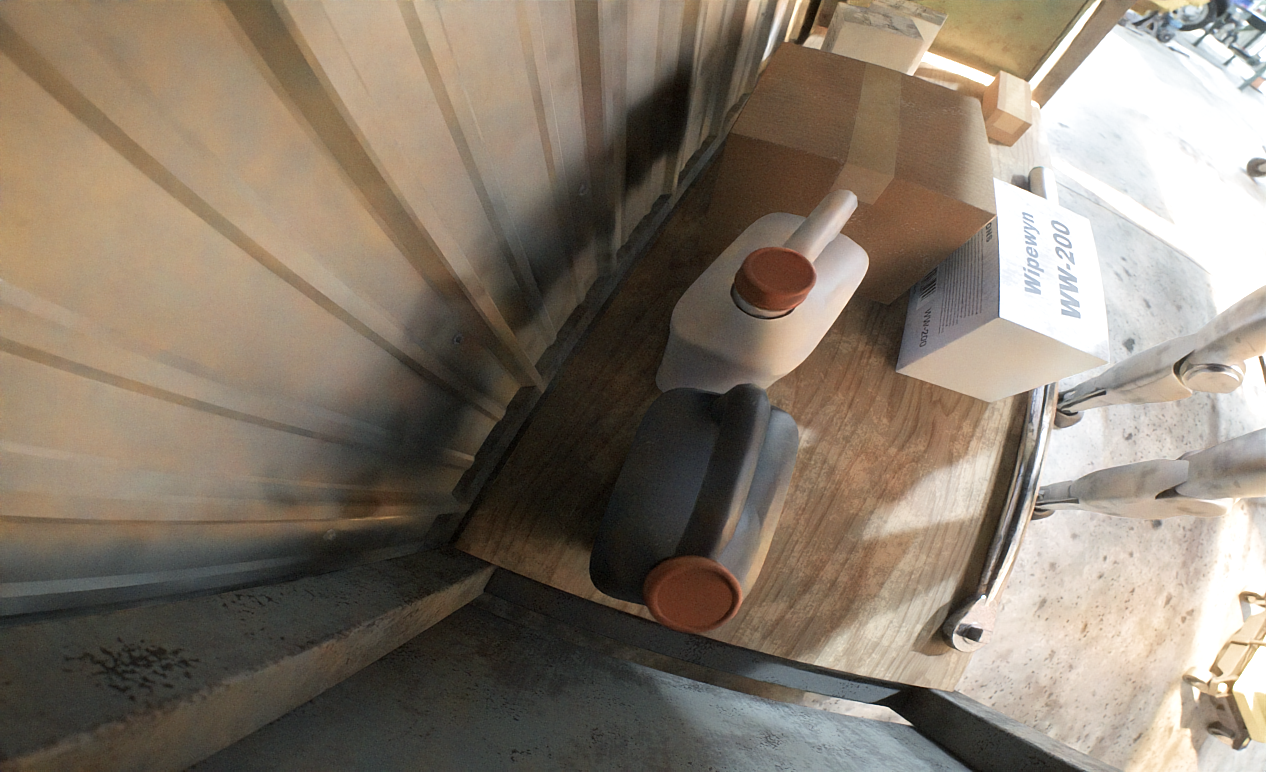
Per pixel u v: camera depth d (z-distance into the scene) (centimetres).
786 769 25.3
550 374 73.6
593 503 50.6
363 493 39.5
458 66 22.6
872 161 38.1
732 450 24.3
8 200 7.4
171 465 19.2
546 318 62.9
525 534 49.3
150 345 15.7
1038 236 40.8
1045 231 41.1
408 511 47.8
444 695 24.5
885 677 43.2
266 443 26.0
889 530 49.4
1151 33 201.3
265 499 25.6
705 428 32.1
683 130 65.2
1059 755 21.7
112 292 13.0
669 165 73.7
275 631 16.3
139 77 8.9
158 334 16.0
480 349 50.0
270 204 18.1
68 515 12.3
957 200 37.0
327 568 39.2
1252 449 25.6
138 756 6.8
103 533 15.6
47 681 6.0
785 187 44.2
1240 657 45.5
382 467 42.1
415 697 22.9
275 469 27.7
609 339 57.2
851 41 48.8
